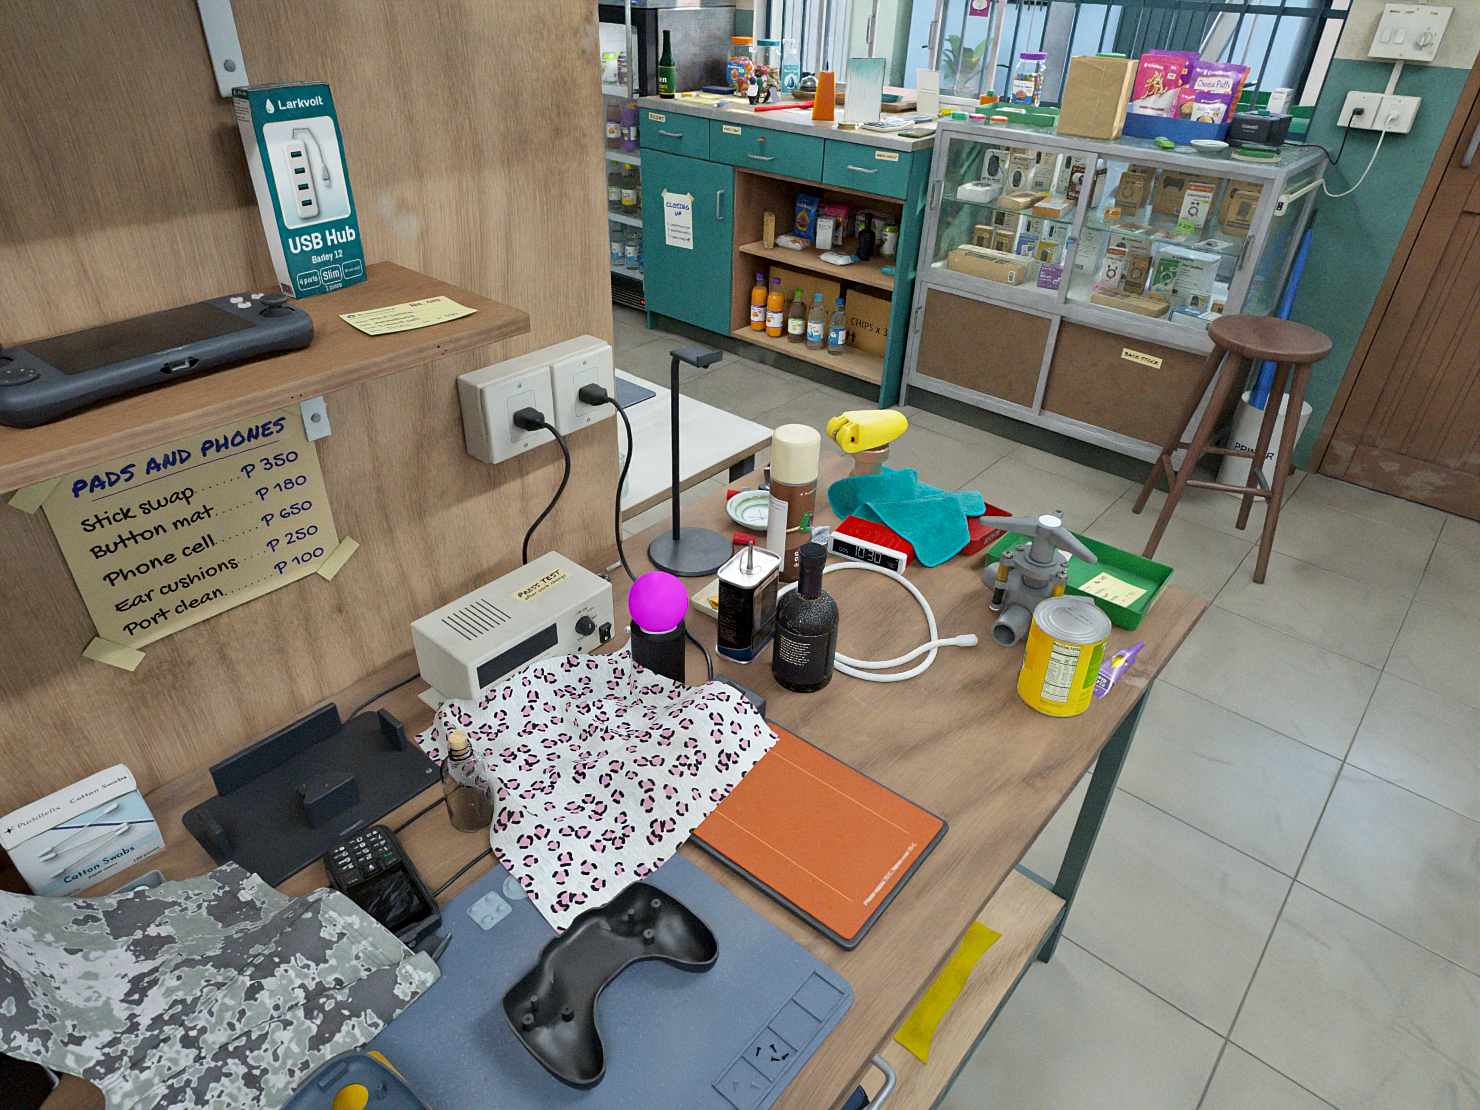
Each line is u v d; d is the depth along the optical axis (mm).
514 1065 650
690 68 3723
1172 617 1121
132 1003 625
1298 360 2231
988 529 1278
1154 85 2746
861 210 3669
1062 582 1013
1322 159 2636
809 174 3188
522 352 986
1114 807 1849
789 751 902
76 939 663
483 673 910
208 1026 617
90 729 787
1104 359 2903
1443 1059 1440
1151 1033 1462
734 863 792
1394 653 2292
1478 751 2012
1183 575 2555
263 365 619
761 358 3759
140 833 775
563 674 983
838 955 731
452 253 877
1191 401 2565
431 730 921
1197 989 1526
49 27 594
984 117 2861
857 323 3579
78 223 645
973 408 3285
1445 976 1559
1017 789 883
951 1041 1268
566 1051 655
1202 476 3053
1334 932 1624
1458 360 2721
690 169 3523
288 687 922
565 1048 656
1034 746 931
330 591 917
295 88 671
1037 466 3078
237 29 674
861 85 3117
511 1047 660
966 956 1372
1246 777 1927
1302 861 1753
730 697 913
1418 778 1940
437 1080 640
